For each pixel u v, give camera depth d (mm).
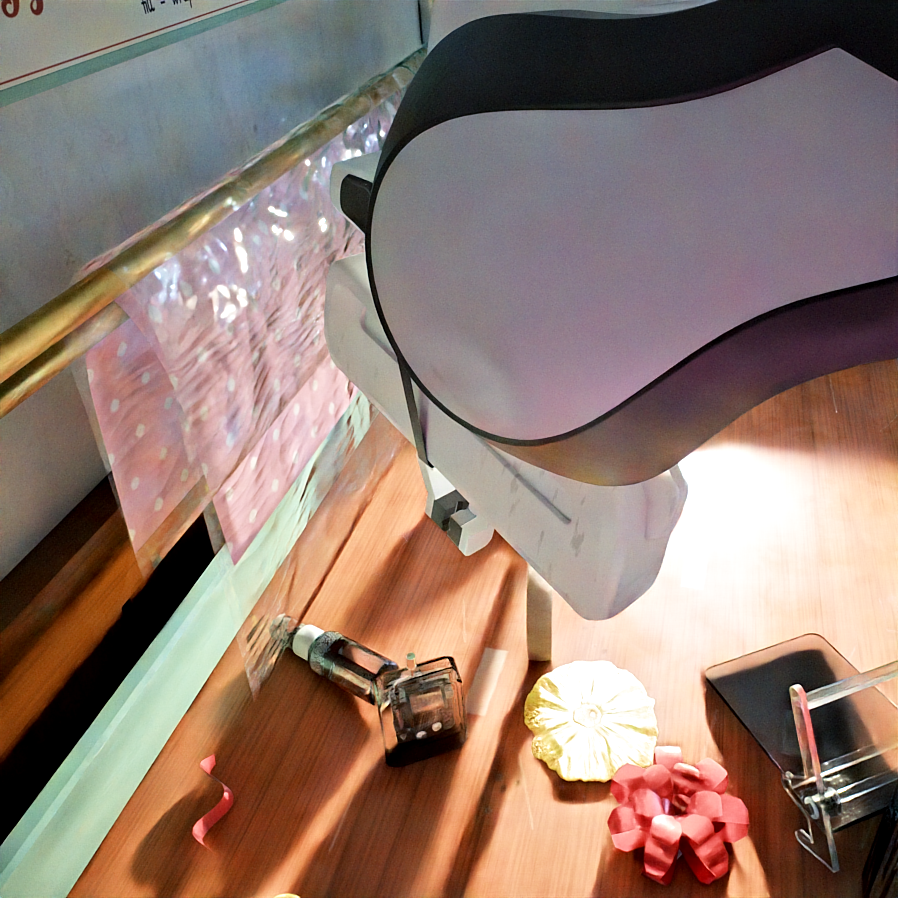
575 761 541
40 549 571
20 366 310
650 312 146
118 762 514
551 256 150
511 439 178
